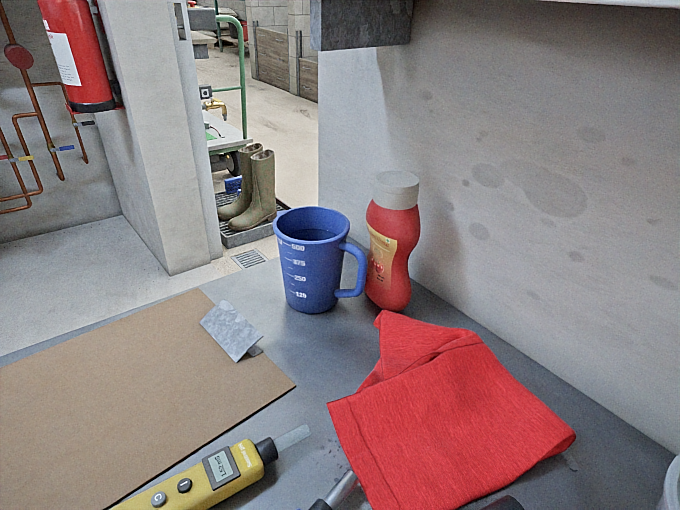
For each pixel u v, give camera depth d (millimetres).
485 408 452
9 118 2043
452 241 574
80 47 1508
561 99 411
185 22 1641
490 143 483
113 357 505
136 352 512
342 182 726
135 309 579
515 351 539
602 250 425
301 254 521
